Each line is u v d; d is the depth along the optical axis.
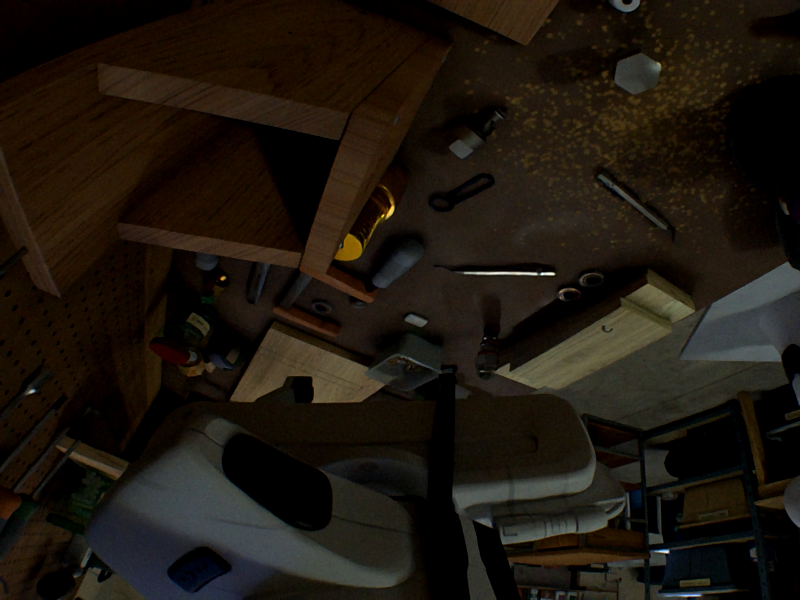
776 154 0.319
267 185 0.314
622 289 0.523
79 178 0.185
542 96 0.377
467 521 0.125
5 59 0.143
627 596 3.676
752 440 2.117
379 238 0.540
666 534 3.879
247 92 0.185
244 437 0.103
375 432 0.192
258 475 0.096
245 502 0.086
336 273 0.582
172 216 0.260
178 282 0.678
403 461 0.160
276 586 0.086
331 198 0.251
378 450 0.161
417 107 0.367
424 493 0.166
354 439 0.186
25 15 0.138
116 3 0.190
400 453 0.162
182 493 0.086
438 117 0.406
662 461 3.381
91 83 0.160
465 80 0.374
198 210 0.272
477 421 0.205
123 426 0.820
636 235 0.485
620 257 0.514
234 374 0.930
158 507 0.086
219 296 0.690
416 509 0.119
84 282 0.361
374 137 0.217
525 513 0.159
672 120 0.374
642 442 2.797
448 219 0.503
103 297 0.425
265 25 0.241
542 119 0.394
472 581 0.099
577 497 0.168
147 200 0.259
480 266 0.556
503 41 0.342
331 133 0.211
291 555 0.086
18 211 0.154
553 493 0.166
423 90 0.321
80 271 0.220
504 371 0.675
